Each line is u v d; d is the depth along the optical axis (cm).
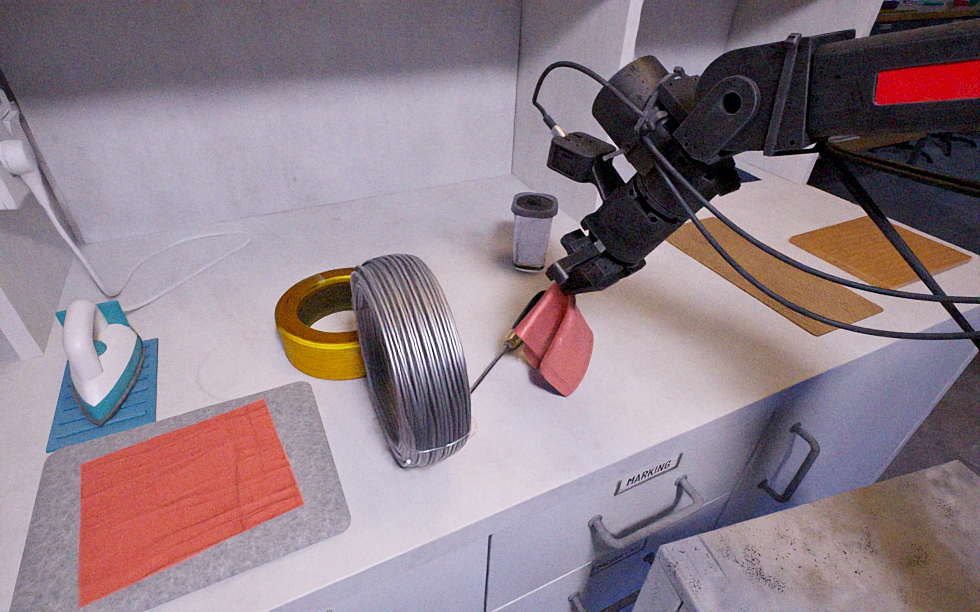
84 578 39.7
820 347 66.3
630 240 42.6
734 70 31.4
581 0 78.5
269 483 46.9
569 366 55.2
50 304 67.3
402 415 39.3
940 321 71.5
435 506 46.8
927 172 31.0
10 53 67.3
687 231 91.0
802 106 29.2
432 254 83.1
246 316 68.9
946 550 44.7
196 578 40.1
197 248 83.0
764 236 90.6
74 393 55.4
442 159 102.4
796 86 29.1
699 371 62.1
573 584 66.7
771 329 69.1
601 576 69.6
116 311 58.7
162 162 81.6
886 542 45.2
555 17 85.1
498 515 46.9
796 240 87.6
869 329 33.4
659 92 36.7
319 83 85.2
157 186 83.2
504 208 97.5
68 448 49.6
